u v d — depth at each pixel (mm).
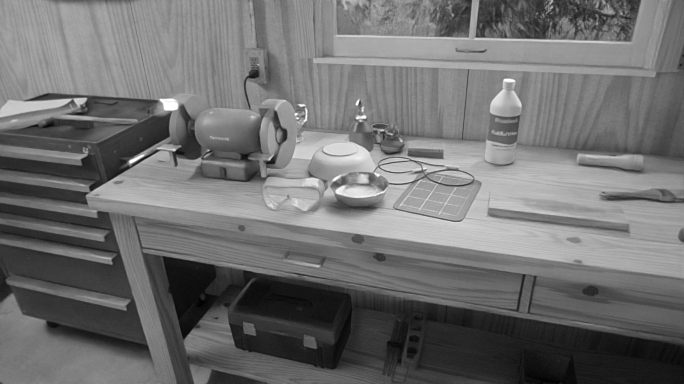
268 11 1578
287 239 1182
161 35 1737
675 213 1108
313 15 1530
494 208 1117
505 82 1299
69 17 1820
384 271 1138
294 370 1611
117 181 1352
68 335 2069
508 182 1278
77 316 1890
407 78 1542
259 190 1276
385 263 1126
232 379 1833
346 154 1328
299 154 1494
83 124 1593
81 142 1455
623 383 1522
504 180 1290
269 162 1342
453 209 1149
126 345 2007
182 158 1360
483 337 1723
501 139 1342
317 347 1573
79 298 1771
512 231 1059
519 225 1080
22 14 1879
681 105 1343
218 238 1250
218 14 1635
